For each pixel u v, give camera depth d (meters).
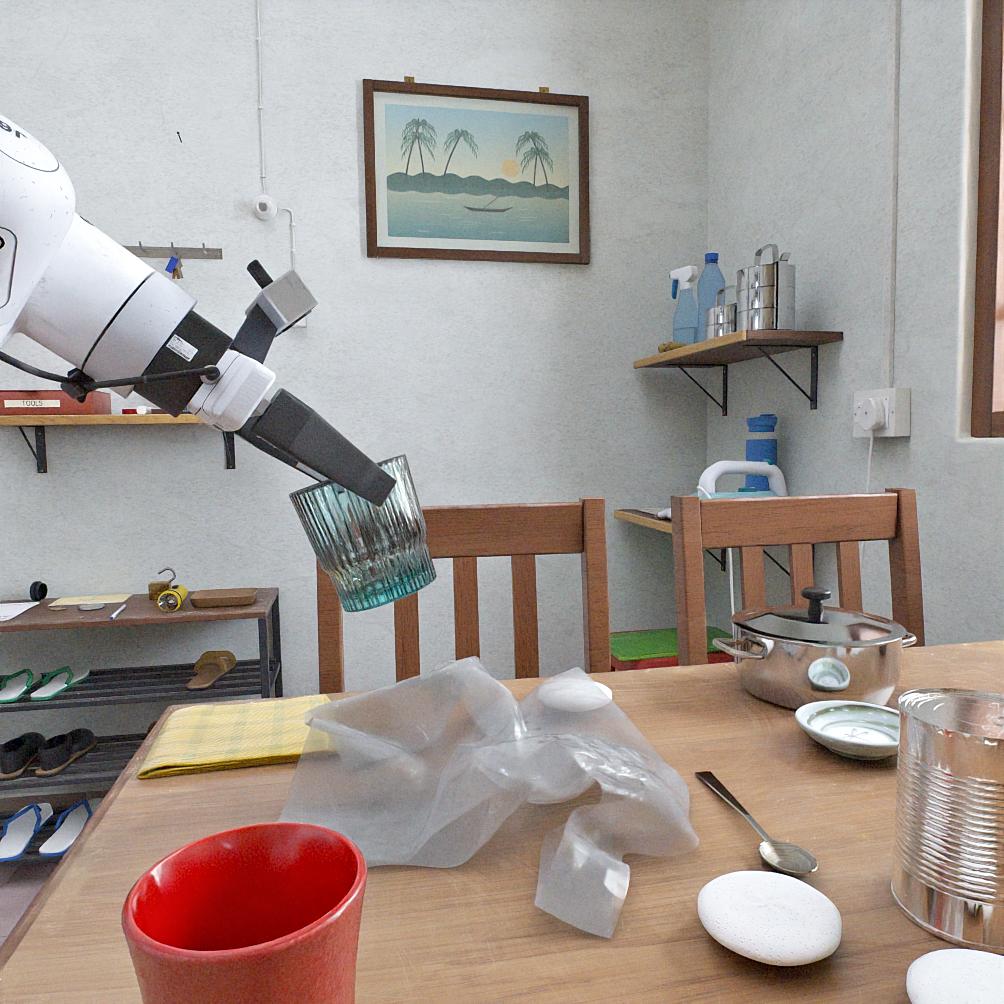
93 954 0.373
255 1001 0.228
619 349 2.159
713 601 2.222
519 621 1.069
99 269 0.412
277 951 0.227
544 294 2.104
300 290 0.449
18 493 1.879
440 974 0.357
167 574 1.965
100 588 1.935
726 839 0.475
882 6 1.442
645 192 2.138
